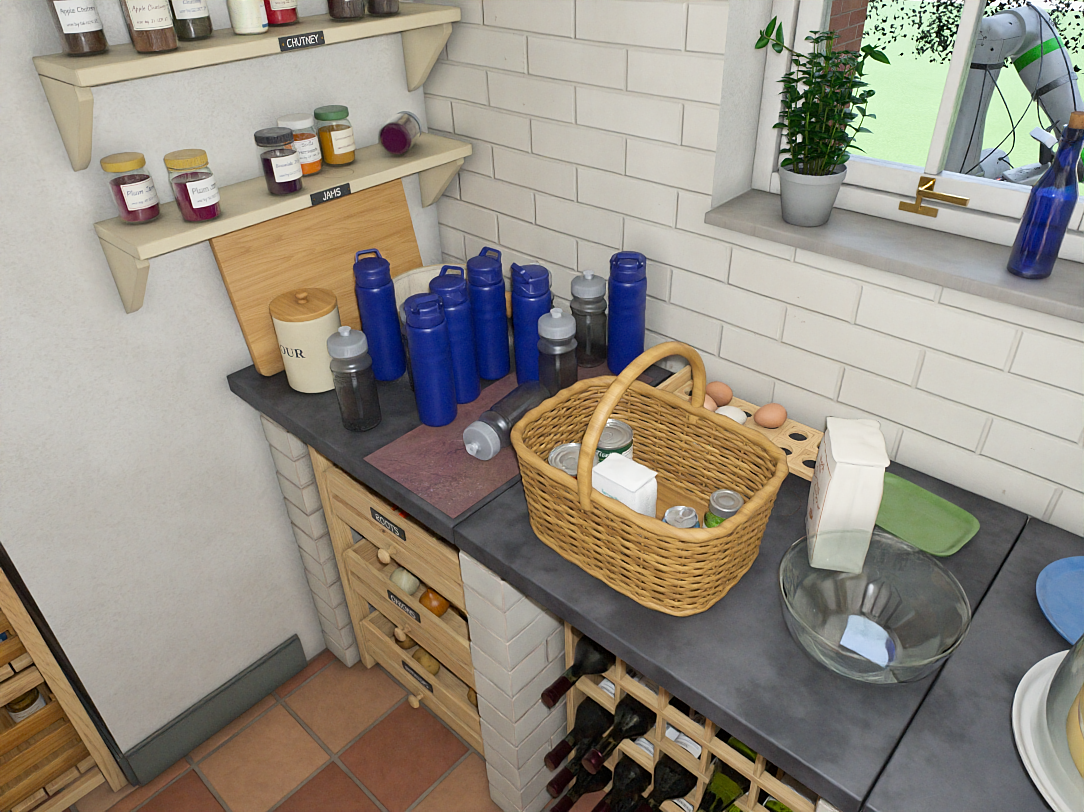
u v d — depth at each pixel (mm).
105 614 1603
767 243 1304
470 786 1800
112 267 1350
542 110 1511
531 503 1158
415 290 1736
